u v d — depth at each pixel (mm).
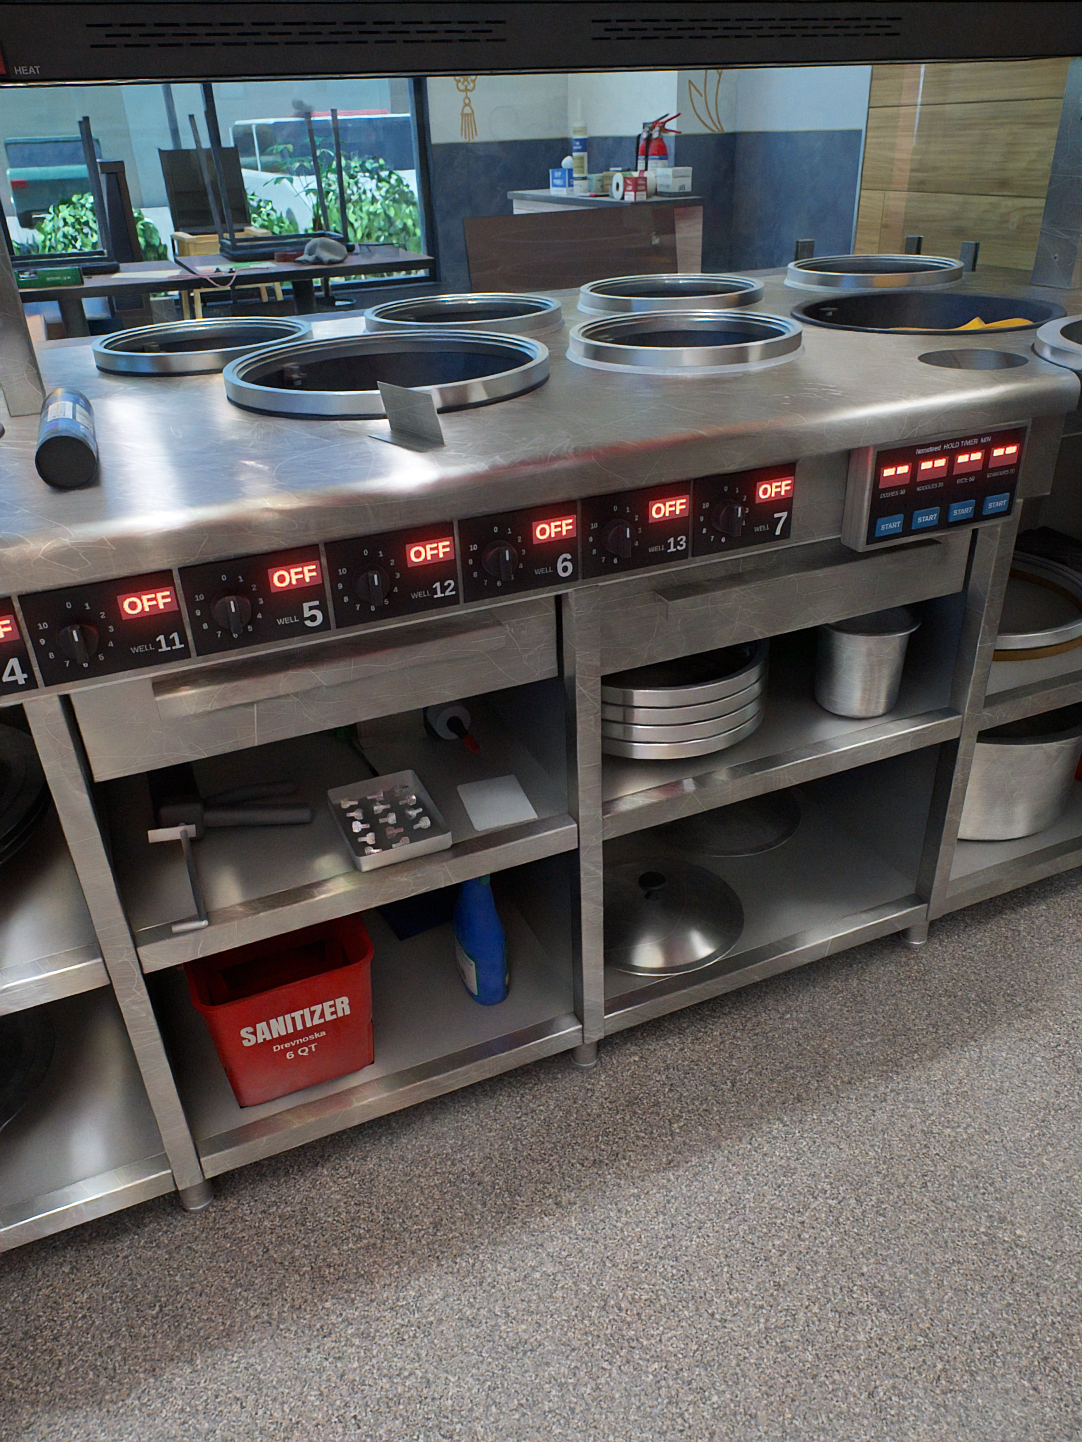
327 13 1162
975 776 1611
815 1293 1150
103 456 1012
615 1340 1114
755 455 1036
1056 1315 1119
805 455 1060
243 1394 1080
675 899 1525
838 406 1073
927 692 1448
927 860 1529
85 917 1095
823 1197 1251
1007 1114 1344
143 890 1131
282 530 883
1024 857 1634
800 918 1530
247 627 945
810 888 1589
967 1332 1107
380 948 1509
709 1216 1235
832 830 1715
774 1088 1395
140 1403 1077
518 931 1529
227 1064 1221
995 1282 1153
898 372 1201
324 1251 1216
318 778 1315
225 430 1084
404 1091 1289
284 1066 1252
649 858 1656
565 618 1101
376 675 1060
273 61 1162
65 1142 1236
